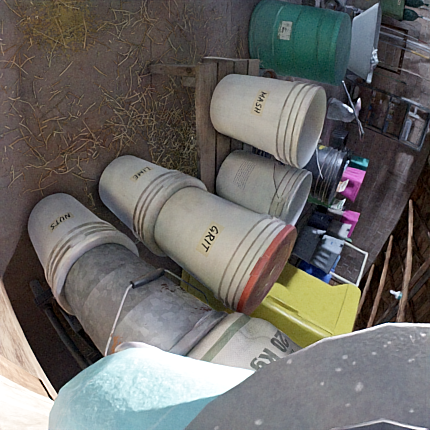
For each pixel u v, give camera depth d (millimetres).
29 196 749
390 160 4793
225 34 1161
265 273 659
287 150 772
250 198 1052
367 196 5619
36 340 964
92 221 702
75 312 556
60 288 578
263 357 397
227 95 837
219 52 1198
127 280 544
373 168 5195
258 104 766
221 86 857
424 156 4122
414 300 3888
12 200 694
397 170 4759
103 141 924
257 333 450
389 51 3626
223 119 884
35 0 445
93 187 979
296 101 695
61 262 571
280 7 1161
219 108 870
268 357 396
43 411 172
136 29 784
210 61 1103
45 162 756
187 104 1207
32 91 604
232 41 1231
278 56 1320
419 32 2941
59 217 703
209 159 1042
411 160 4401
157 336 434
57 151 779
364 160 4606
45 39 548
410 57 3369
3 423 124
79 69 701
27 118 632
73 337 976
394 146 4579
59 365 1156
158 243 824
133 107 967
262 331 453
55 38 572
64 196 837
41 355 1015
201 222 719
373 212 5667
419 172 4358
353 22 1825
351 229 5210
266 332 450
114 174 943
